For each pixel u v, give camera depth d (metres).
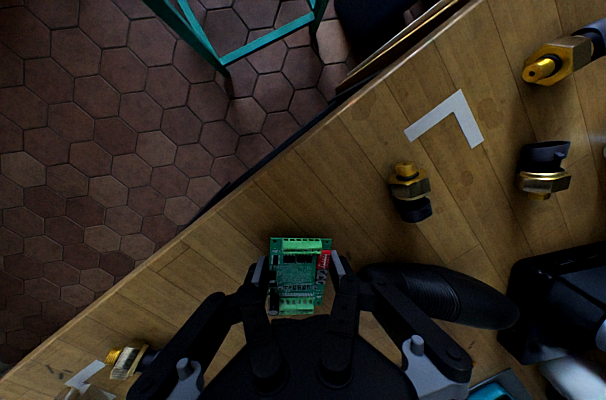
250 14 0.760
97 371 0.213
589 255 0.215
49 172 0.868
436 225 0.196
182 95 0.824
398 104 0.155
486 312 0.163
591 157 0.189
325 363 0.076
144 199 0.949
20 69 0.743
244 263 0.188
